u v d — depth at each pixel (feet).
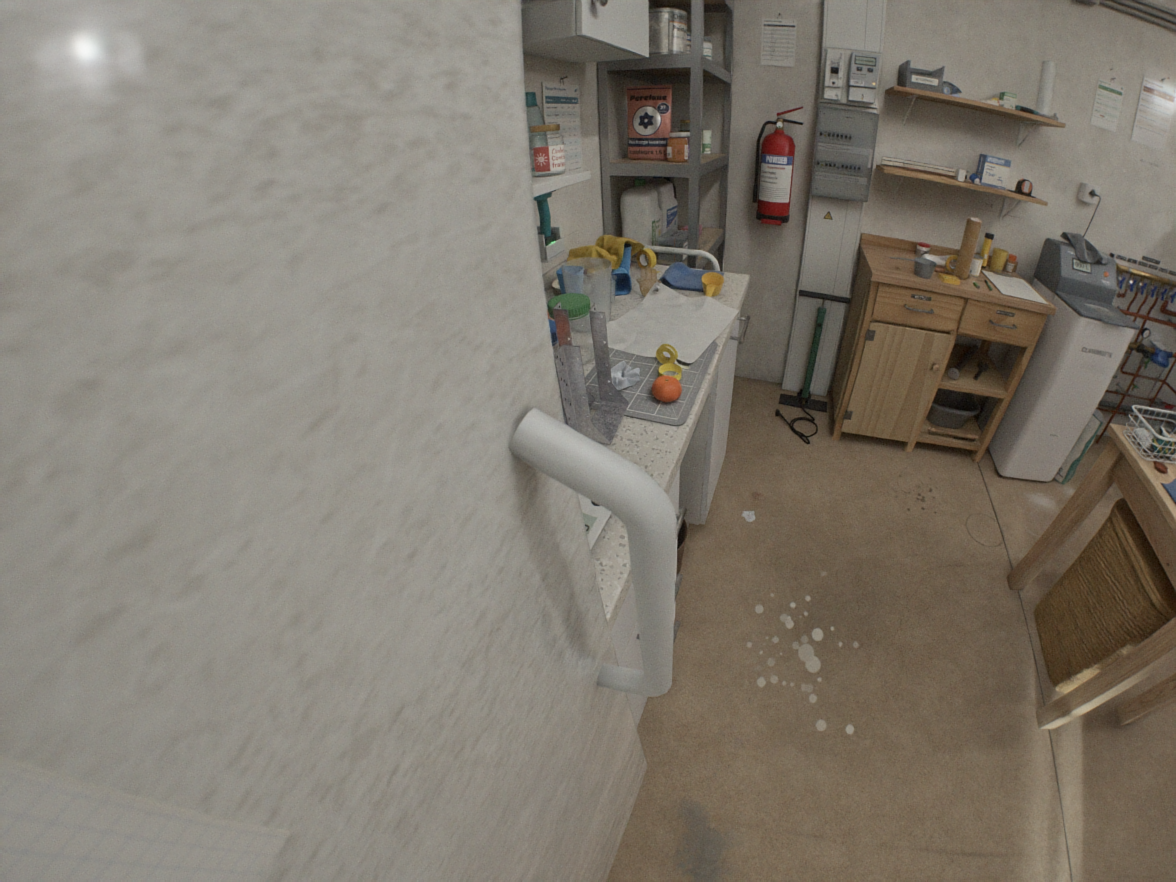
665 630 0.615
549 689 0.627
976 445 5.639
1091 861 1.356
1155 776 1.669
